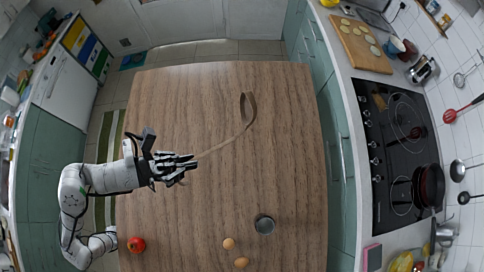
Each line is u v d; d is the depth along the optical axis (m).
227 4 1.306
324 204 0.667
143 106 0.772
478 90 0.245
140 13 1.251
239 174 0.698
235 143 0.726
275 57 1.692
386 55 0.657
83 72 1.275
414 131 0.556
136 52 1.761
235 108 0.761
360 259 0.460
